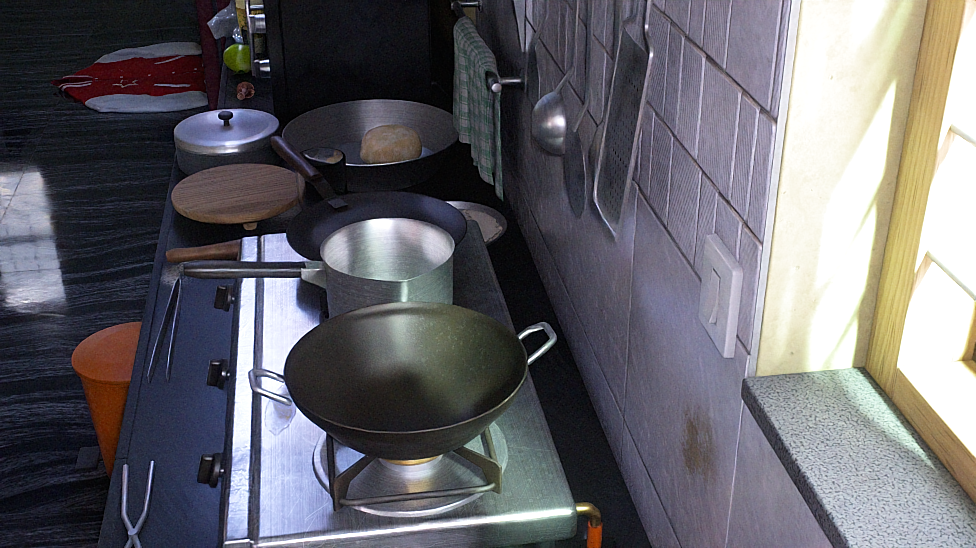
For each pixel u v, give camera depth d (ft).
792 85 2.805
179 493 4.611
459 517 4.005
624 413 4.580
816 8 2.721
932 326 2.998
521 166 6.450
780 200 2.945
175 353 5.519
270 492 4.123
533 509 4.040
